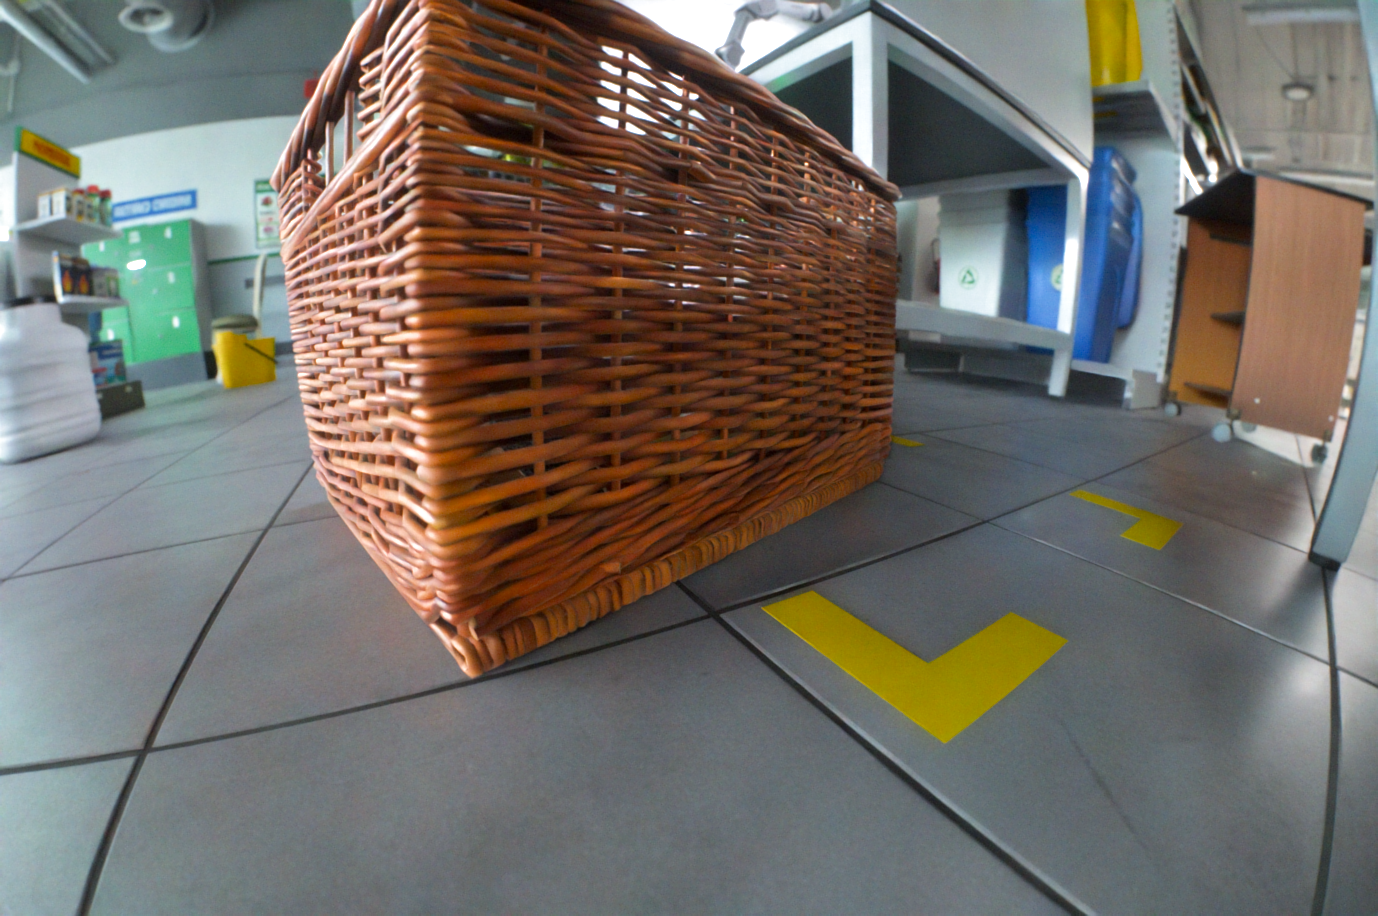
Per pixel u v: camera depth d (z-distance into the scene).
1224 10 2.366
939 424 0.897
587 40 0.178
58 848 0.091
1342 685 0.166
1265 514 0.451
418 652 0.242
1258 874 0.097
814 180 1.861
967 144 1.264
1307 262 0.725
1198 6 2.514
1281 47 2.361
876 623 0.275
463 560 0.204
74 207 1.106
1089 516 0.439
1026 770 0.167
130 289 2.952
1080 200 1.248
